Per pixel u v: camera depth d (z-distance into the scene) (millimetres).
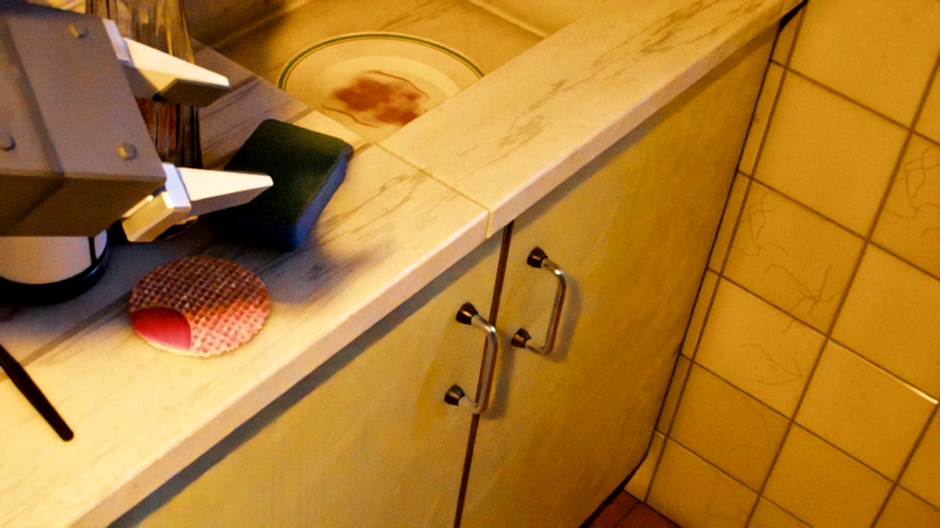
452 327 1016
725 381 1625
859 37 1269
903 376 1439
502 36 1399
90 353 762
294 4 1396
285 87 1248
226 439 816
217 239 850
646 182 1213
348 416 944
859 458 1542
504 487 1328
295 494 937
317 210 869
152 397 743
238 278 814
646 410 1644
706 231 1459
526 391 1233
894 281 1385
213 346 771
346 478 996
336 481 984
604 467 1618
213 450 809
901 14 1227
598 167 1096
